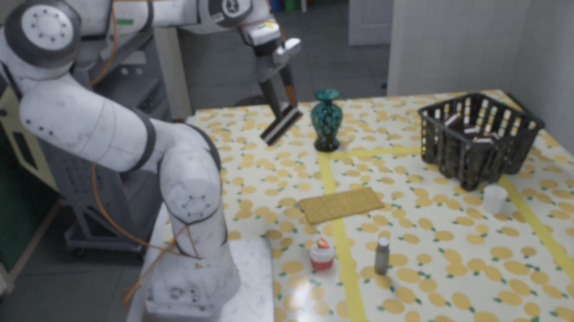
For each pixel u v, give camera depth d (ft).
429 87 10.701
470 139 4.550
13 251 6.949
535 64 9.589
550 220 3.965
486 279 3.447
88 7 2.478
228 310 3.255
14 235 6.998
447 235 3.874
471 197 4.291
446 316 3.186
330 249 3.560
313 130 5.551
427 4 9.623
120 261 7.422
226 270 3.252
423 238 3.858
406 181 4.561
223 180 4.745
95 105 2.409
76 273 7.246
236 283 3.386
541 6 9.246
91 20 2.522
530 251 3.667
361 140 5.289
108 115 2.436
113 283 7.024
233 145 5.345
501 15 9.801
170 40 10.113
